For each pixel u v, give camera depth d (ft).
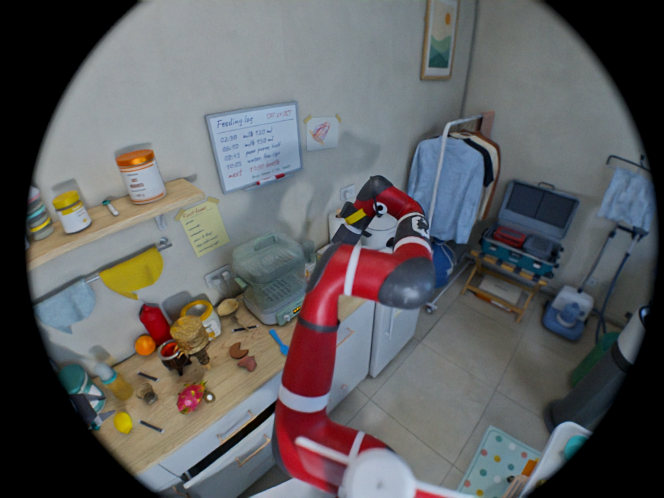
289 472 1.649
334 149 4.633
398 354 6.453
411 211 2.615
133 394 2.865
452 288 8.306
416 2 4.584
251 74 3.130
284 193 4.227
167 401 2.838
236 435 3.757
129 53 2.167
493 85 6.781
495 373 5.927
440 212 6.380
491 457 4.466
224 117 3.087
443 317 7.370
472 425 5.011
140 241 2.954
